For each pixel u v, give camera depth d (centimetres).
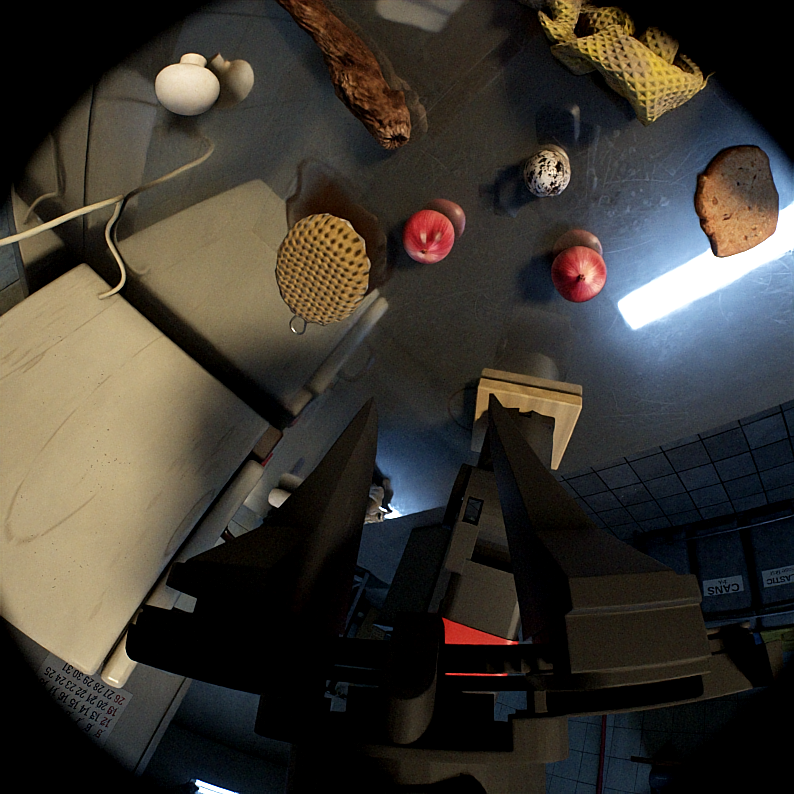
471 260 24.3
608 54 11.1
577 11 11.3
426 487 47.5
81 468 30.6
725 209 15.7
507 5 13.2
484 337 28.4
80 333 34.2
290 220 26.7
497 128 18.0
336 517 10.2
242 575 6.9
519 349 28.0
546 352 27.3
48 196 26.4
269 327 36.3
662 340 23.1
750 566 130.9
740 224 15.7
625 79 11.3
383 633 500.3
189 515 36.1
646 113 12.4
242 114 21.4
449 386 33.5
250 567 7.0
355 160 21.9
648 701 6.5
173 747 246.0
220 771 249.5
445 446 40.0
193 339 42.6
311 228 23.7
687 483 138.8
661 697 6.5
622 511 166.6
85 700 79.1
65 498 28.7
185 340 43.4
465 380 32.3
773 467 115.8
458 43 15.3
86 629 25.8
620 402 27.9
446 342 30.1
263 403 47.1
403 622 7.4
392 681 5.7
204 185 26.5
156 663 7.9
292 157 22.9
